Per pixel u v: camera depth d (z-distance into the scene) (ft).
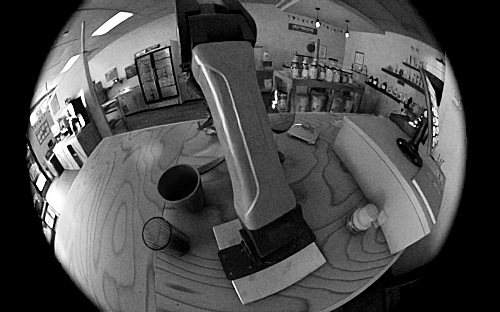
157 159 1.480
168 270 0.577
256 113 0.394
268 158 0.412
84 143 3.938
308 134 1.728
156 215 0.923
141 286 0.389
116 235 0.663
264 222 0.415
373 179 0.871
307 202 1.028
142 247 0.667
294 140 1.702
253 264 0.630
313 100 7.061
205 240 0.809
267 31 10.145
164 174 0.920
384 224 0.632
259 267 0.612
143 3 3.392
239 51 0.369
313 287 0.480
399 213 0.497
